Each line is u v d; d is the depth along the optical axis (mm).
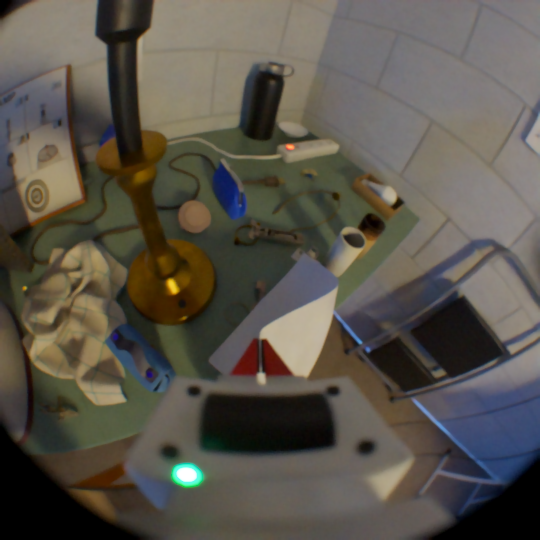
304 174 543
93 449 269
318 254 379
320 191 499
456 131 418
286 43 533
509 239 367
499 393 366
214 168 475
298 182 520
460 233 494
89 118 336
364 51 519
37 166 222
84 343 157
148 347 181
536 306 291
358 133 666
